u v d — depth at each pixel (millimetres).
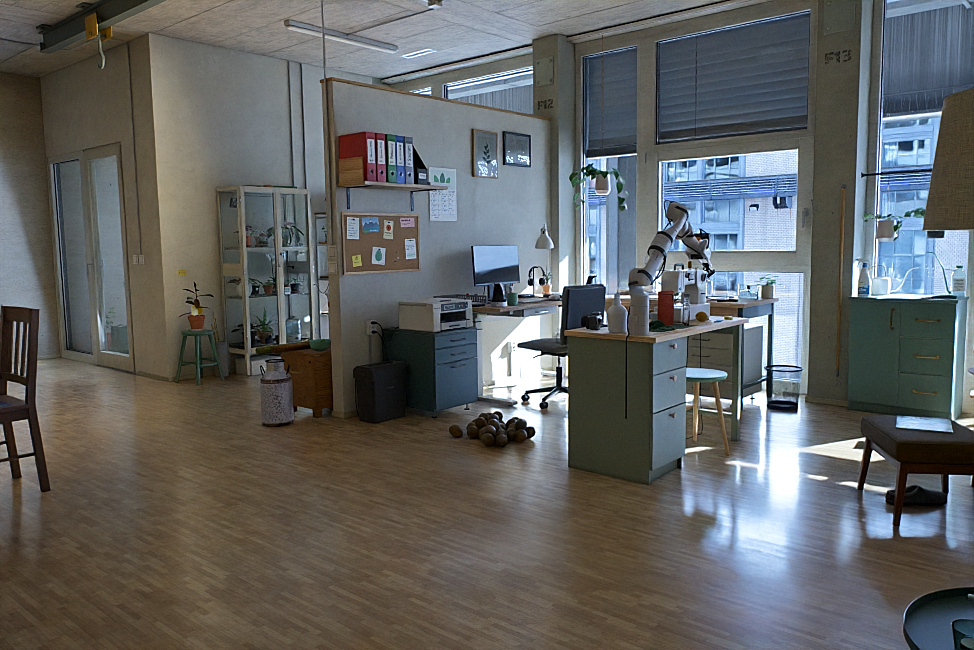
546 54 6888
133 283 7179
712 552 2953
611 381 3868
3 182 8014
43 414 5600
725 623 2406
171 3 5790
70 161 8017
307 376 5344
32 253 8260
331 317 5317
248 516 3423
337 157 5155
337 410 5366
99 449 4602
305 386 5371
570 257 7128
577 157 7087
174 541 3146
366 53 7395
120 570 2871
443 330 5276
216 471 4115
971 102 1518
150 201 6814
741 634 2338
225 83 7129
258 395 6188
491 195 6369
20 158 8121
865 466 3618
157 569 2875
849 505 3446
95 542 3148
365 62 7761
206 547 3078
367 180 4983
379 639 2341
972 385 5169
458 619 2458
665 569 2807
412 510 3468
